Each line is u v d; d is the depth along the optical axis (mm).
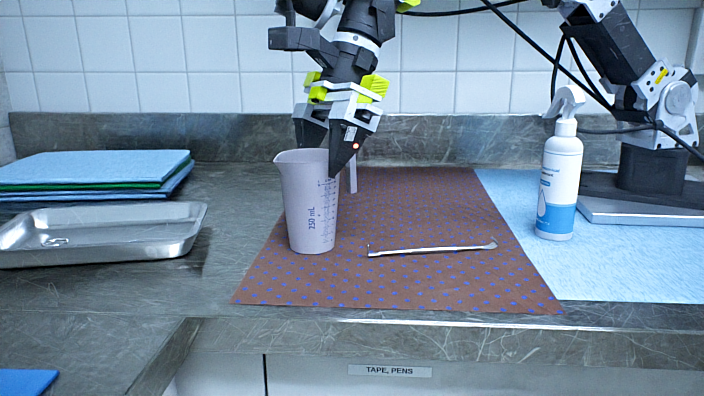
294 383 547
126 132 1085
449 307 502
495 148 1038
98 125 1085
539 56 1003
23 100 1105
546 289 535
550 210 651
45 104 1104
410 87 1038
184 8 1025
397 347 486
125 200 839
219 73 1058
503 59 1009
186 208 734
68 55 1070
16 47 1073
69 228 713
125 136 1087
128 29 1045
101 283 560
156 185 828
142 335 462
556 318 483
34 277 575
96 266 601
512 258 609
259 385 552
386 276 566
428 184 908
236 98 1070
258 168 1031
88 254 596
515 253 622
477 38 1001
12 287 553
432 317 486
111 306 512
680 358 468
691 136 747
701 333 460
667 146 742
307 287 544
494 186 896
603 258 609
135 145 1092
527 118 1016
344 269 585
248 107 1074
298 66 1042
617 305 506
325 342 490
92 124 1085
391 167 1026
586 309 499
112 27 1046
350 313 494
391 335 483
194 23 1032
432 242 657
